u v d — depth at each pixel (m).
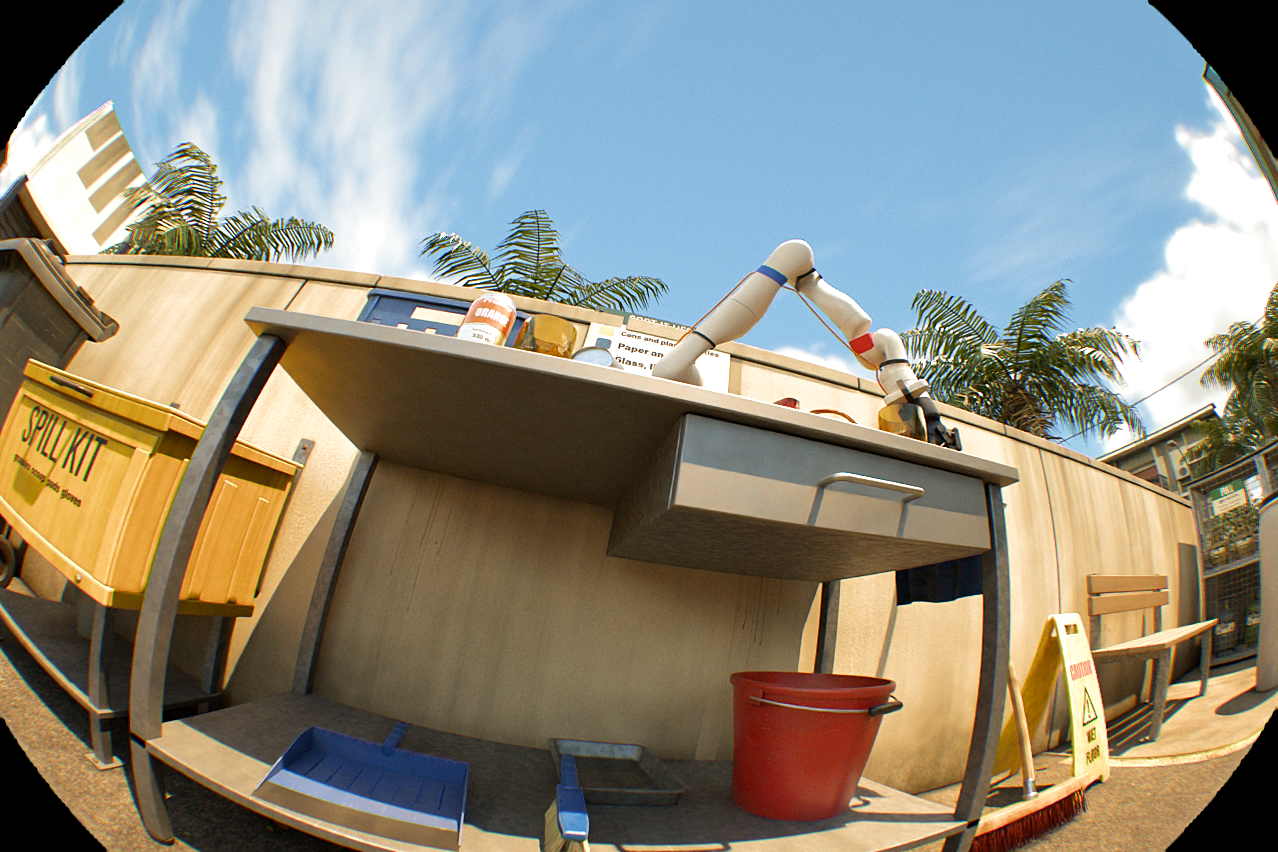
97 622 0.321
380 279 1.234
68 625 0.401
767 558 0.740
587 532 1.034
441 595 0.900
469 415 0.660
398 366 0.541
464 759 0.599
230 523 0.652
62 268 0.501
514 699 0.828
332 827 0.262
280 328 0.477
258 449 0.707
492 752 0.669
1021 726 0.598
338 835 0.254
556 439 0.700
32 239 0.353
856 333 0.900
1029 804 0.427
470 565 0.944
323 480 0.948
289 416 0.994
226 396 0.442
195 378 0.964
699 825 0.455
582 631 0.928
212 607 0.582
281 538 0.862
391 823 0.312
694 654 0.948
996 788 0.724
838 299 0.913
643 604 0.982
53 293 0.492
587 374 0.523
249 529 0.712
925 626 1.076
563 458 0.779
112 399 0.434
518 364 0.512
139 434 0.439
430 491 0.999
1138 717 0.862
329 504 0.928
